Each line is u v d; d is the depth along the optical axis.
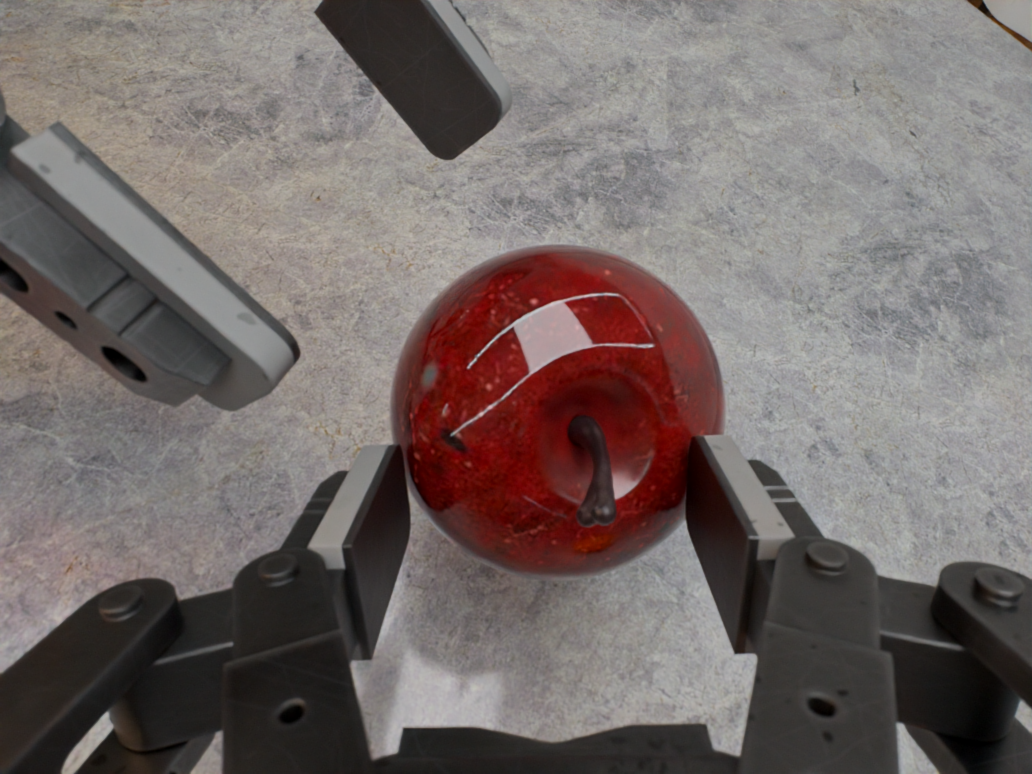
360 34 0.125
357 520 0.100
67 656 0.074
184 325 0.081
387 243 0.281
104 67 0.305
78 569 0.197
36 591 0.192
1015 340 0.318
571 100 0.353
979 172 0.386
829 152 0.370
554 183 0.318
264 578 0.085
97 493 0.209
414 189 0.300
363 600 0.099
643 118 0.356
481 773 0.060
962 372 0.301
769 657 0.063
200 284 0.079
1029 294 0.338
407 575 0.213
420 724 0.192
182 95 0.305
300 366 0.244
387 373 0.249
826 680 0.060
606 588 0.222
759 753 0.054
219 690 0.084
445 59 0.122
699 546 0.122
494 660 0.204
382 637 0.202
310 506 0.113
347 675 0.063
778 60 0.410
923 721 0.082
